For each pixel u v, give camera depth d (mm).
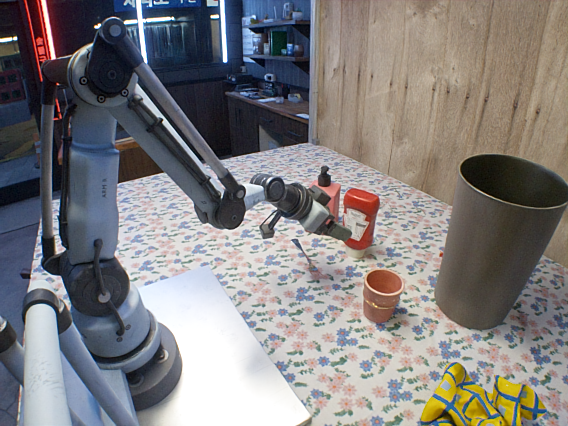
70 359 204
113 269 360
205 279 693
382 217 952
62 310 189
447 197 1018
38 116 2778
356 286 695
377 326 595
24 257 2150
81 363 210
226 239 856
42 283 179
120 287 374
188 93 3430
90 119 324
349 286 695
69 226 329
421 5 873
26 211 2786
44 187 344
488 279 489
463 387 458
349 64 1230
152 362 454
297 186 598
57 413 96
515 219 410
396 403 453
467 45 797
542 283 668
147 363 442
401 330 583
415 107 1028
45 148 330
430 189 1071
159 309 611
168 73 3218
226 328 575
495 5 682
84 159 308
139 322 411
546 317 574
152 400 428
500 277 477
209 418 423
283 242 843
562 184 483
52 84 308
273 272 739
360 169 1282
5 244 2291
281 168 1290
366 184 1157
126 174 1582
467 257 502
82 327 364
